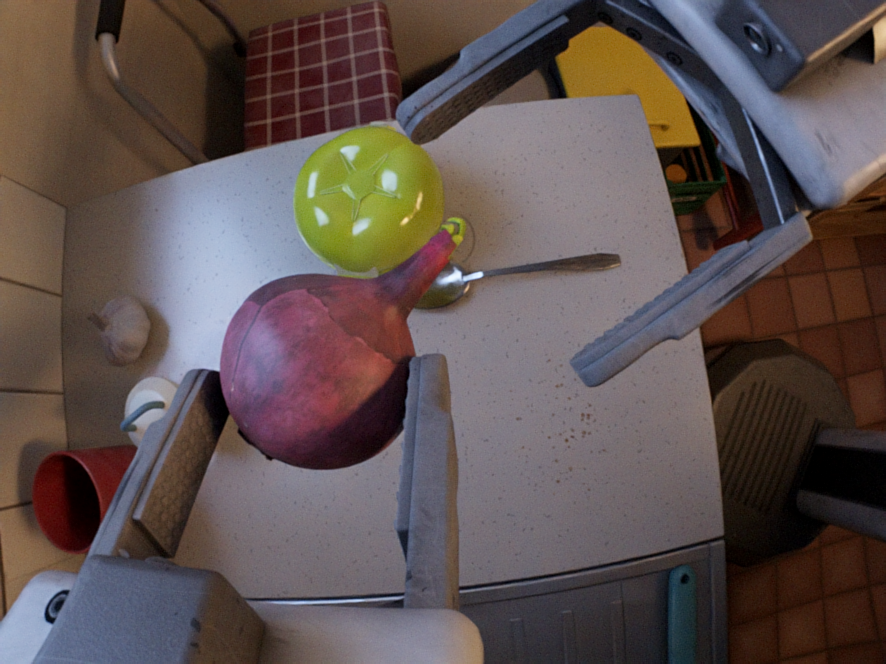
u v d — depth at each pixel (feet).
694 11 0.427
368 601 1.268
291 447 0.515
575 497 1.267
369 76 2.316
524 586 1.247
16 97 1.246
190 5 2.361
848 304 4.090
